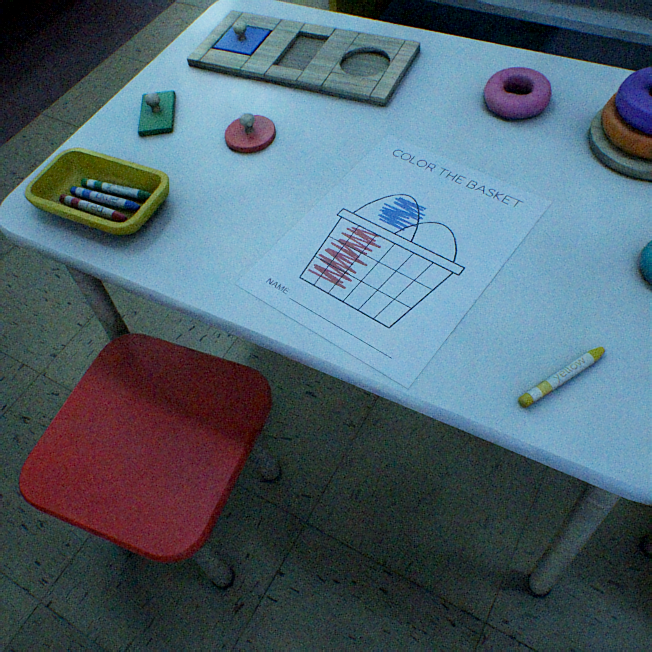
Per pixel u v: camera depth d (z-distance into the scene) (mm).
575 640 876
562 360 563
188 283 656
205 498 751
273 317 620
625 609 893
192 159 768
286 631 917
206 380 845
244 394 827
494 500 997
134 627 939
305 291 634
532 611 902
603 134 700
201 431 802
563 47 1428
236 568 975
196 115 818
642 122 647
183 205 723
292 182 729
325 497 1026
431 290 620
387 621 912
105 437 810
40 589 984
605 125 685
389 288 627
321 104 807
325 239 672
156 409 827
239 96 833
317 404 1124
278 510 1021
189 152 776
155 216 717
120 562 996
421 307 610
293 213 700
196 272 663
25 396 1191
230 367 853
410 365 574
